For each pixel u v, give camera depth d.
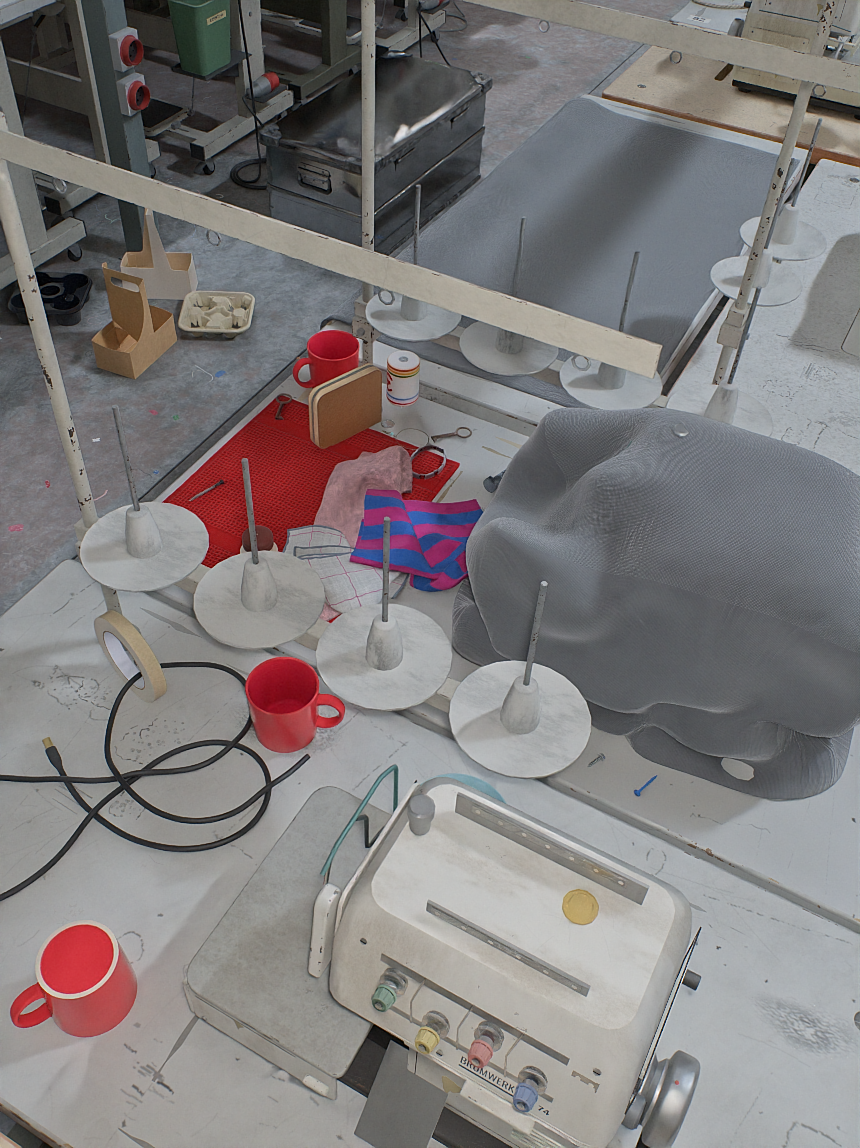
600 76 4.507
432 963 0.775
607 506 1.154
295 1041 0.888
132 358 2.886
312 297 3.252
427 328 1.470
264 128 3.248
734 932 1.080
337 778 1.186
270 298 3.238
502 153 3.975
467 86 3.530
